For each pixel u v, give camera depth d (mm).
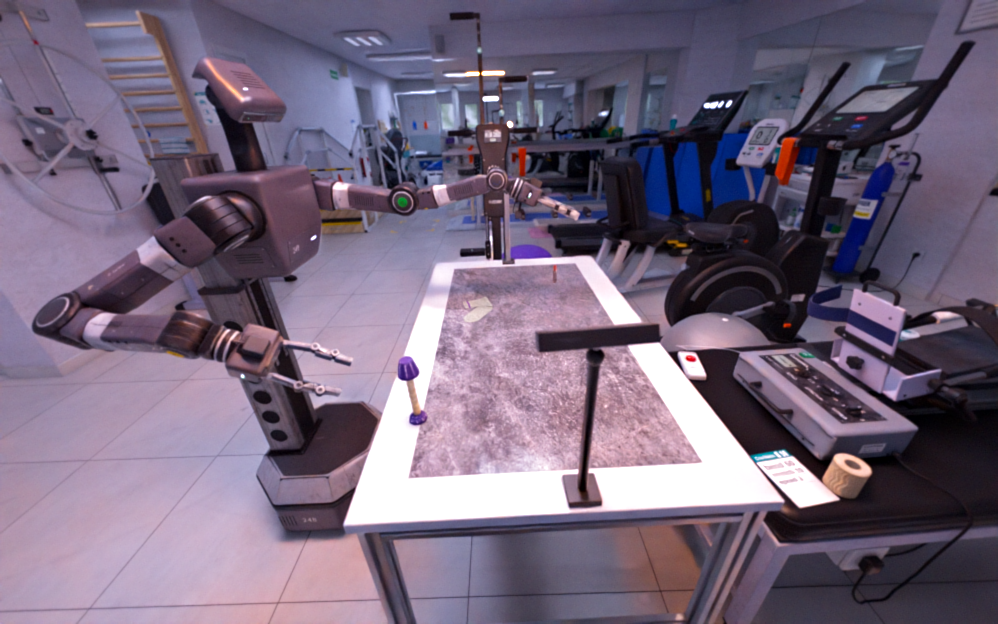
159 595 1183
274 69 4652
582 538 1294
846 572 1168
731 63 4689
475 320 1252
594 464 714
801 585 1141
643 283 2964
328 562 1254
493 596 1145
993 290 2417
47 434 1853
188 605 1155
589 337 498
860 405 950
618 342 501
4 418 1973
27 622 1130
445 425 822
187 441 1775
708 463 708
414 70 8690
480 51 2177
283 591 1180
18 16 2153
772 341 2162
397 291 3303
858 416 914
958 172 2541
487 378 968
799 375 1063
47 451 1751
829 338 2365
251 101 843
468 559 1246
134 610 1148
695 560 1216
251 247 932
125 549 1320
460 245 4489
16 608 1165
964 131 2500
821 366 1101
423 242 4665
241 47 4056
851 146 1511
